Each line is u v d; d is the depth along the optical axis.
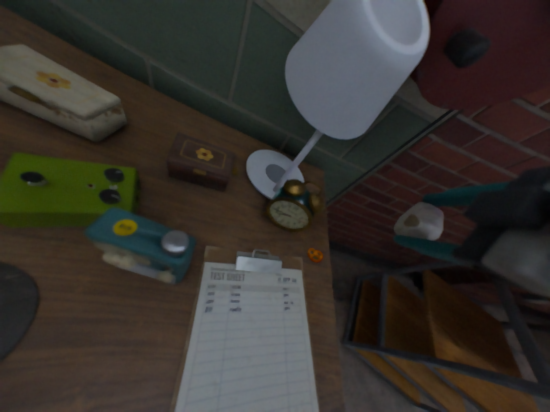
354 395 1.069
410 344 1.071
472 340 0.959
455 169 0.756
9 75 0.316
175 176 0.396
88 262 0.287
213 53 0.449
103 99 0.360
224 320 0.313
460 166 0.743
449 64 0.329
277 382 0.305
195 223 0.377
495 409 0.820
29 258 0.270
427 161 0.741
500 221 0.182
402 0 0.256
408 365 1.003
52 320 0.252
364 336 1.189
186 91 0.526
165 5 0.405
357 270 1.522
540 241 0.167
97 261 0.291
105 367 0.249
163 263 0.216
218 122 0.557
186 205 0.388
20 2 0.455
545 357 1.903
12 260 0.265
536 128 0.624
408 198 0.916
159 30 0.436
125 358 0.257
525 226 0.173
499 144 0.666
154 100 0.494
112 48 0.479
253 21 0.401
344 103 0.278
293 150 0.638
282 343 0.333
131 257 0.221
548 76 0.342
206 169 0.378
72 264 0.280
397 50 0.236
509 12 0.290
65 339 0.248
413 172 0.784
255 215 0.448
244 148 0.550
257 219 0.445
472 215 0.195
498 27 0.300
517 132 0.634
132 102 0.462
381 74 0.249
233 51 0.441
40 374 0.233
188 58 0.465
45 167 0.282
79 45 0.489
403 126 0.535
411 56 0.246
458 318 0.998
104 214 0.203
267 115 0.548
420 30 0.260
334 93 0.272
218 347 0.294
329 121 0.301
